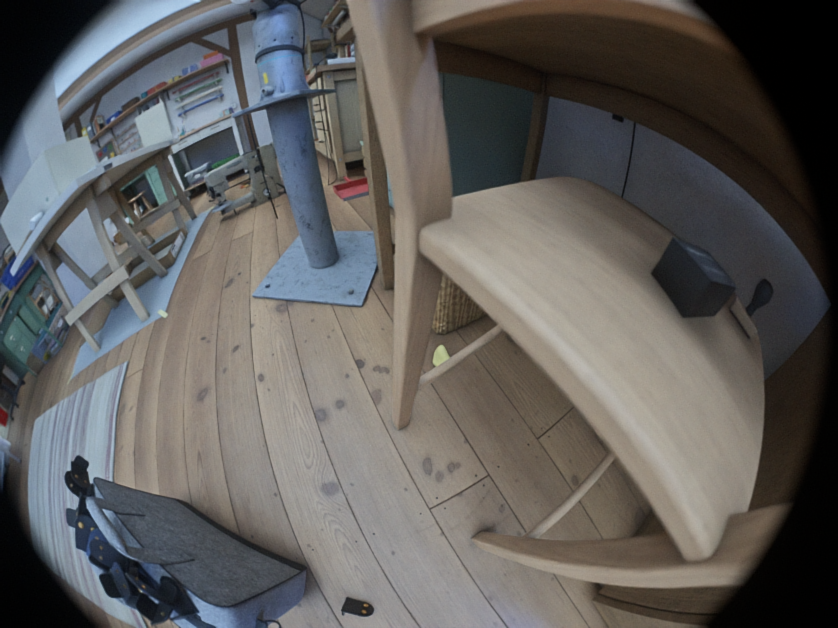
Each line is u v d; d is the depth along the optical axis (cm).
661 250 16.1
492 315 13.5
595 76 25.4
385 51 7.0
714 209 21.6
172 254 106.4
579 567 9.4
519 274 12.9
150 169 154.0
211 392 55.9
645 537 6.5
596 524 30.1
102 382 52.3
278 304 77.4
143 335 70.8
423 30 6.0
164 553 11.1
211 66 123.9
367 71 8.8
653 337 9.4
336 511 38.9
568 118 50.6
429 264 19.6
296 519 37.0
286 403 54.9
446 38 27.1
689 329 9.4
